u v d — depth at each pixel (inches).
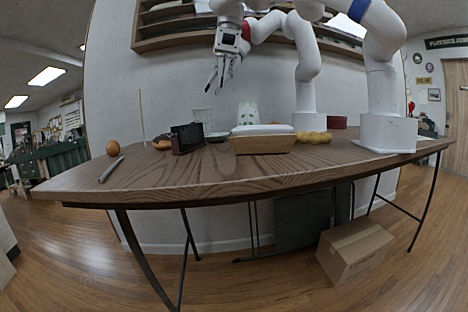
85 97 24.35
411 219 31.26
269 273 29.52
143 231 33.67
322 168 8.07
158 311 19.27
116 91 25.65
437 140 12.85
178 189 7.21
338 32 25.38
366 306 14.98
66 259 23.38
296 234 33.62
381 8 4.75
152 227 33.69
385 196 43.58
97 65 23.18
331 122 26.98
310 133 17.00
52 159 53.82
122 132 27.87
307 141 14.36
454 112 38.53
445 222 20.62
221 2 12.25
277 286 25.83
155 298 22.17
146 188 7.04
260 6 12.98
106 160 14.02
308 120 22.17
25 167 40.64
